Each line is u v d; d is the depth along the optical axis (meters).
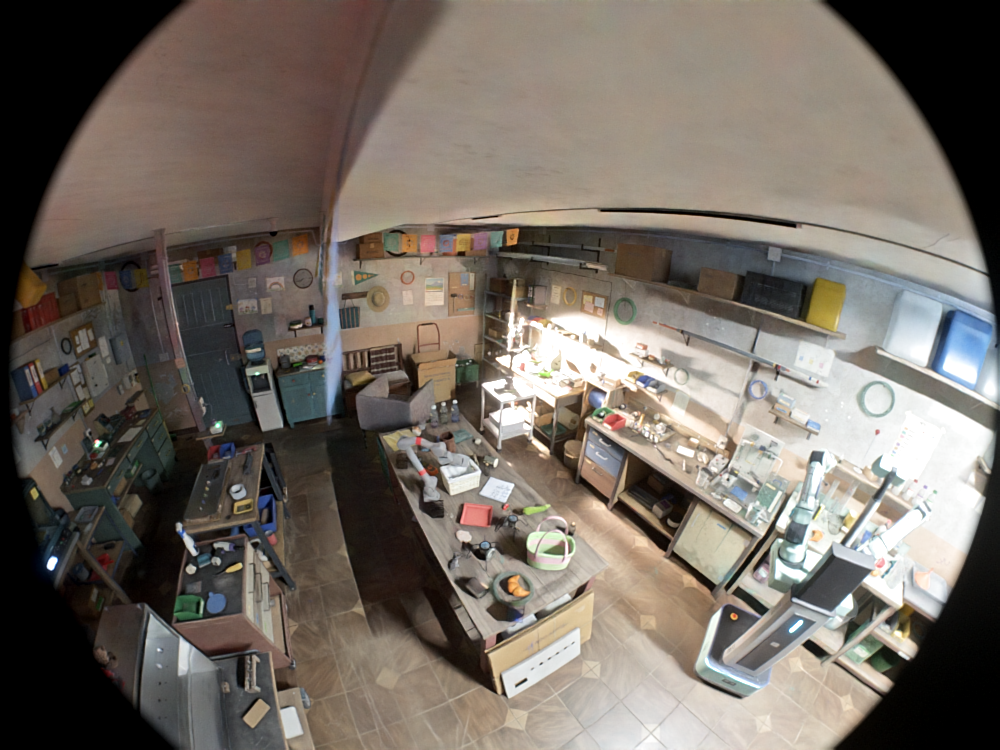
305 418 3.886
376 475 3.220
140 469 2.215
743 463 2.107
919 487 0.992
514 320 4.561
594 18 0.060
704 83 0.081
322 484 2.974
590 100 0.120
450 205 0.587
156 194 0.657
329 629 1.630
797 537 1.087
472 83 0.111
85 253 1.132
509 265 4.840
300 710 0.970
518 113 0.145
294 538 2.287
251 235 3.073
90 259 1.475
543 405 4.142
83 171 0.267
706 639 1.516
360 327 4.329
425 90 0.116
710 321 2.392
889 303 1.142
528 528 1.819
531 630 1.428
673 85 0.090
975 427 0.648
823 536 1.402
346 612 1.782
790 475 1.900
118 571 1.315
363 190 0.379
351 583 2.013
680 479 2.177
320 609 1.754
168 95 0.222
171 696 0.417
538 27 0.068
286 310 3.673
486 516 1.884
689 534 2.139
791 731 0.791
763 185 0.178
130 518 1.773
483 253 4.609
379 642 1.623
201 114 0.321
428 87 0.113
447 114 0.148
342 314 4.069
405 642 1.656
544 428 3.922
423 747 1.039
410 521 2.458
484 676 1.493
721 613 1.572
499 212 2.618
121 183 0.438
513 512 1.939
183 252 2.634
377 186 0.359
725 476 2.071
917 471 1.017
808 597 0.898
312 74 0.320
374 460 3.453
